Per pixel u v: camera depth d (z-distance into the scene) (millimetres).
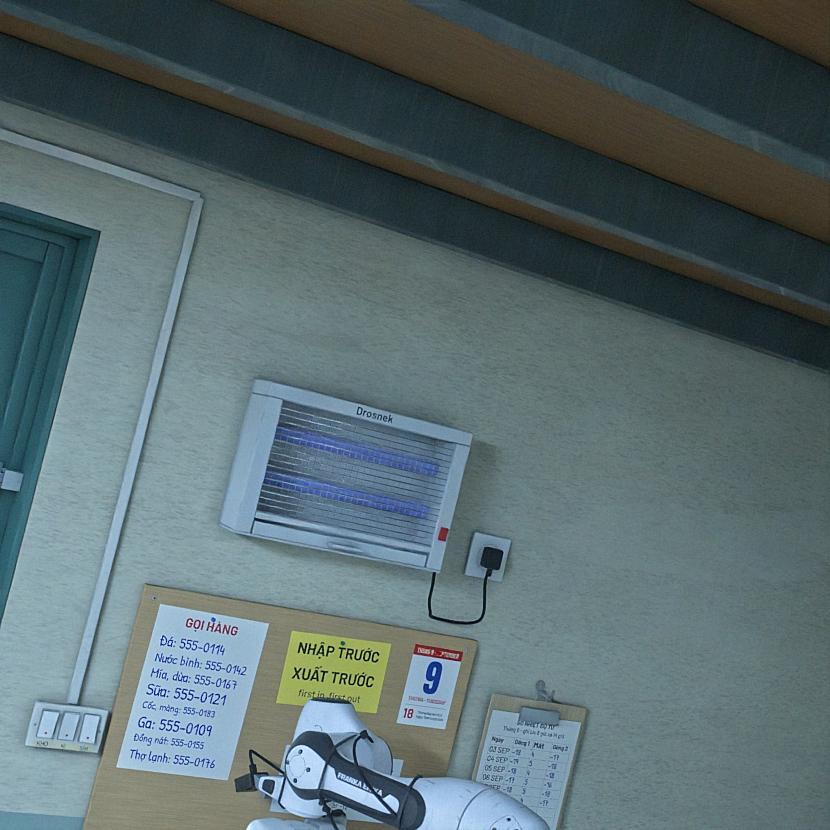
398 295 2293
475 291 2363
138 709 2123
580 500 2504
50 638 2062
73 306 2041
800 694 2803
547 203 1757
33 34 1877
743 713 2734
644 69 1171
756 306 2595
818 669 2822
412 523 2244
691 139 1611
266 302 2182
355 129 1610
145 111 2011
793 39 1220
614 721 2582
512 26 1108
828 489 2795
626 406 2536
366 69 1610
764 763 2771
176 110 2032
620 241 2331
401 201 2221
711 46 1202
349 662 2291
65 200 2019
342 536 2268
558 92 1551
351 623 2288
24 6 1422
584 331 2478
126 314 2076
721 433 2649
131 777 2127
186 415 2134
